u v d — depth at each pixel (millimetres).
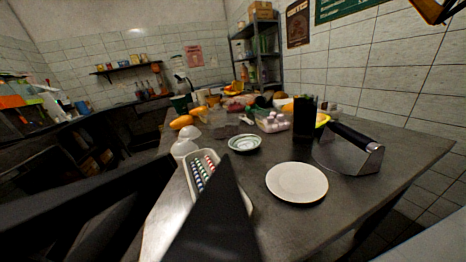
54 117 1400
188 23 2195
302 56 1255
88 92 2098
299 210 217
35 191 1180
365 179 247
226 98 1129
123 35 1958
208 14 2231
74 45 1787
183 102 762
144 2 1868
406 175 236
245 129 545
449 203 632
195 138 532
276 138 449
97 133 2401
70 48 1784
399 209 867
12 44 1343
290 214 214
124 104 1983
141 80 2326
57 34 1666
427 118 637
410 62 630
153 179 59
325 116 453
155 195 60
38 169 1223
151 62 2072
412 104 676
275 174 292
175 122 614
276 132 487
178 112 782
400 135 356
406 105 701
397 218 841
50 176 1417
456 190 599
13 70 1305
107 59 2014
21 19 1472
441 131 602
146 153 2302
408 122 715
